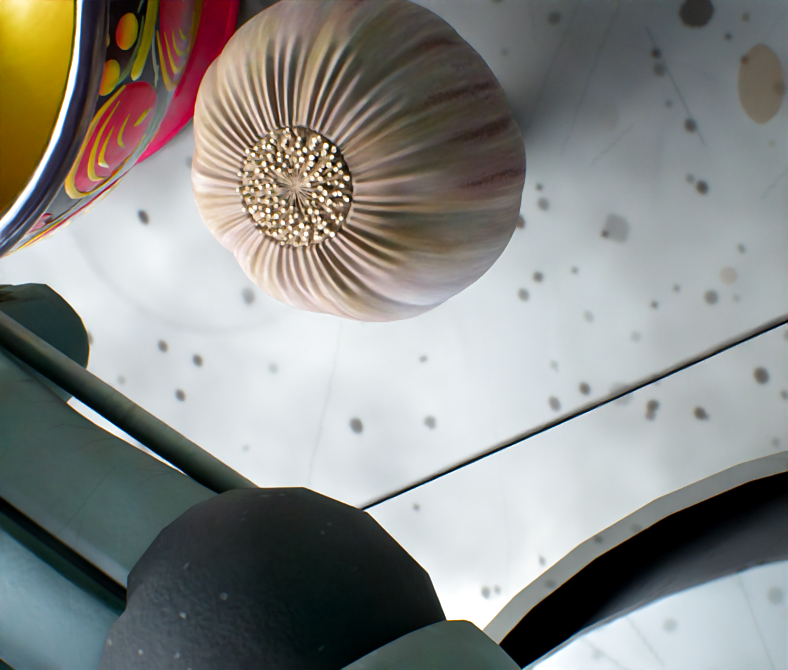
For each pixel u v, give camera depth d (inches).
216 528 4.52
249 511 4.57
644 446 13.70
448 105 10.95
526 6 13.29
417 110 10.84
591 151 13.36
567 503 13.96
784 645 11.68
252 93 10.94
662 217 13.30
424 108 10.86
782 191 12.98
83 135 11.50
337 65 10.81
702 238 13.23
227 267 14.48
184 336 14.73
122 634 4.47
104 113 11.92
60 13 13.60
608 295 13.55
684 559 14.28
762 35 12.79
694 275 13.31
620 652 12.14
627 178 13.32
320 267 11.05
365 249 10.94
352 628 4.39
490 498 14.18
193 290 14.62
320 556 4.46
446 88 10.98
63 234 14.89
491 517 14.21
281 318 14.43
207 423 14.83
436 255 11.20
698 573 13.59
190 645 4.38
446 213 11.12
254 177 11.00
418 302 11.60
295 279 11.19
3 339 5.12
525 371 13.88
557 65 13.31
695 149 13.12
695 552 14.29
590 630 12.25
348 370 14.34
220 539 4.49
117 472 4.75
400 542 14.50
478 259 11.56
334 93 10.77
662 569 14.53
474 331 13.94
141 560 4.56
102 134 12.04
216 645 4.37
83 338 7.78
